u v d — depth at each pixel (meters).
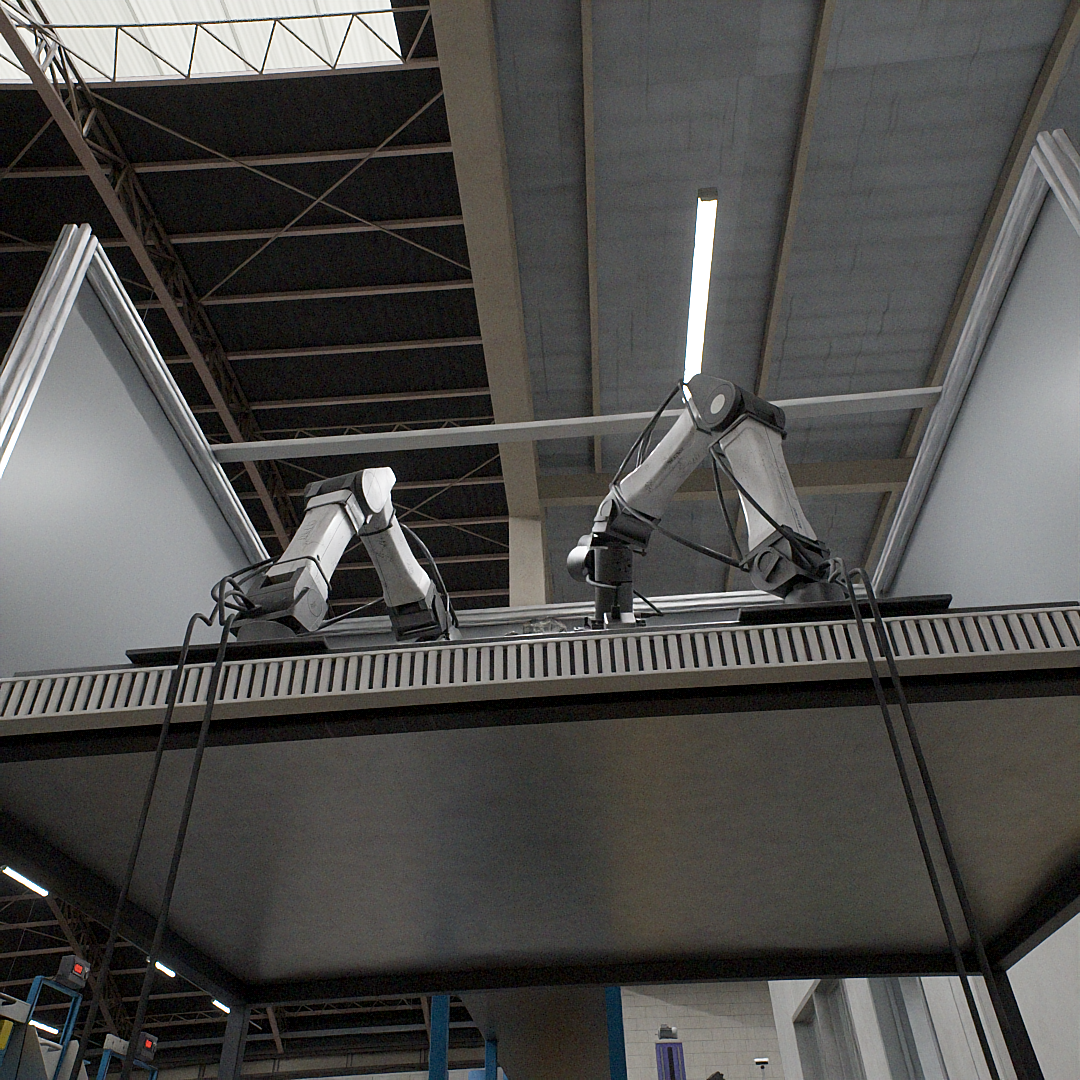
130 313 1.488
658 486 1.332
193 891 1.331
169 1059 30.681
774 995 8.874
